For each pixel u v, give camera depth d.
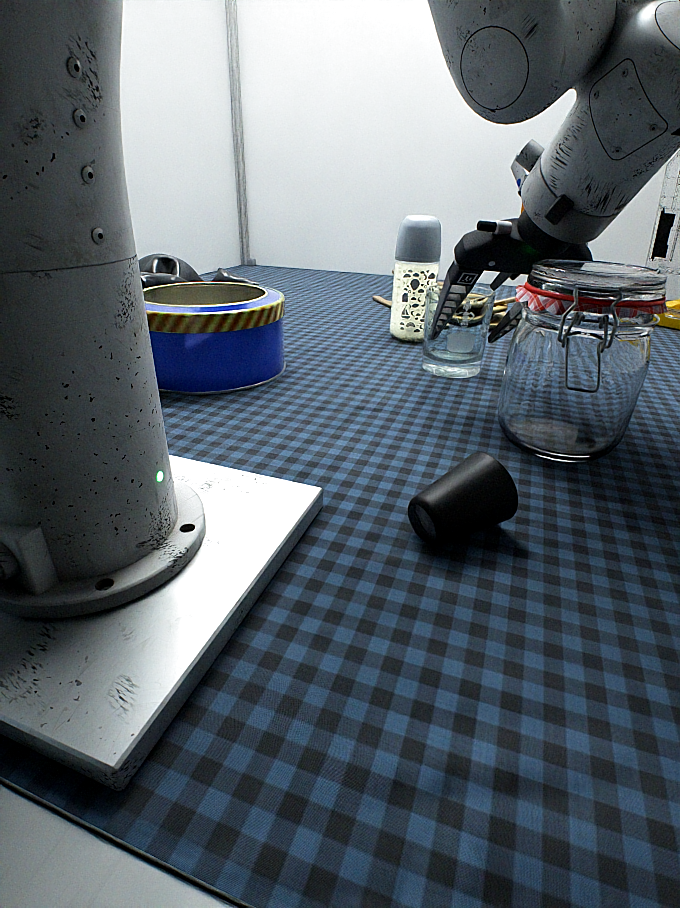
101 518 0.233
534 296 0.371
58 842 0.168
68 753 0.179
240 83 1.219
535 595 0.277
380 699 0.218
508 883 0.159
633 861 0.164
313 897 0.155
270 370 0.567
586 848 0.168
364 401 0.525
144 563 0.254
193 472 0.355
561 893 0.156
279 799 0.180
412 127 1.138
